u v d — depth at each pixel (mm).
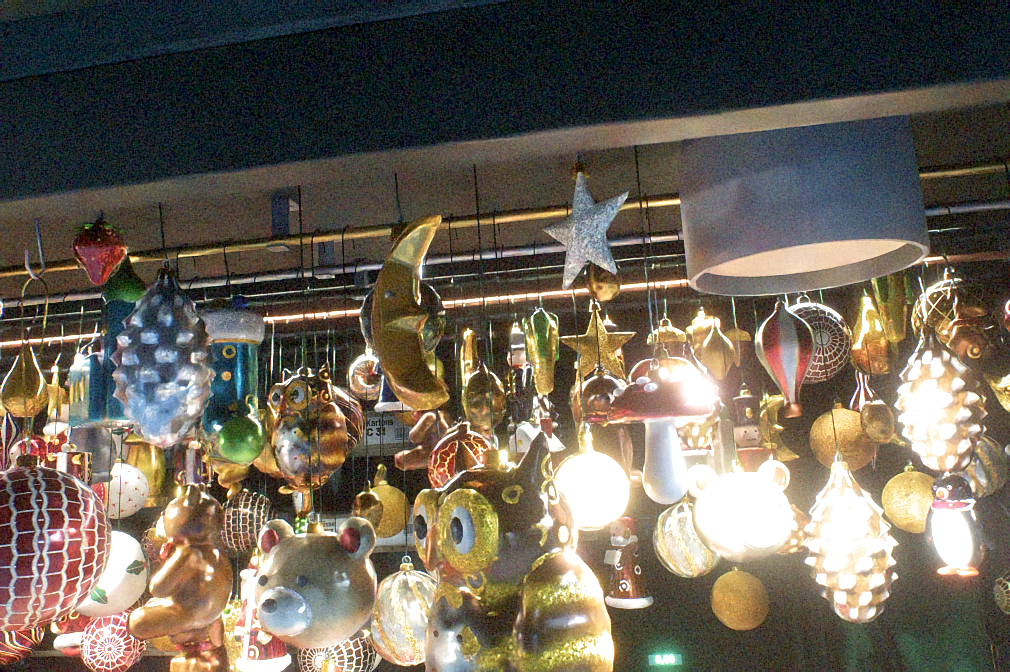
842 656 1930
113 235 392
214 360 388
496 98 310
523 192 588
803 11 294
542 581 301
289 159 321
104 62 345
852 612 526
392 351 355
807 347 556
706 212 397
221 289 809
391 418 2605
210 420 527
